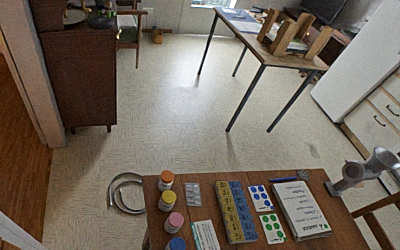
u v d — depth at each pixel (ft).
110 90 4.660
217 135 6.119
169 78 7.611
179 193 2.251
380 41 4.849
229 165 5.545
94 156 5.563
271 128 6.131
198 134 6.104
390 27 4.561
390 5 4.466
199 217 2.112
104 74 4.291
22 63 3.530
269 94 7.454
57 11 3.159
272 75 8.255
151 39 9.411
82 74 4.244
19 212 4.681
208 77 7.797
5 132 5.981
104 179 5.203
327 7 7.117
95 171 5.318
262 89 7.603
